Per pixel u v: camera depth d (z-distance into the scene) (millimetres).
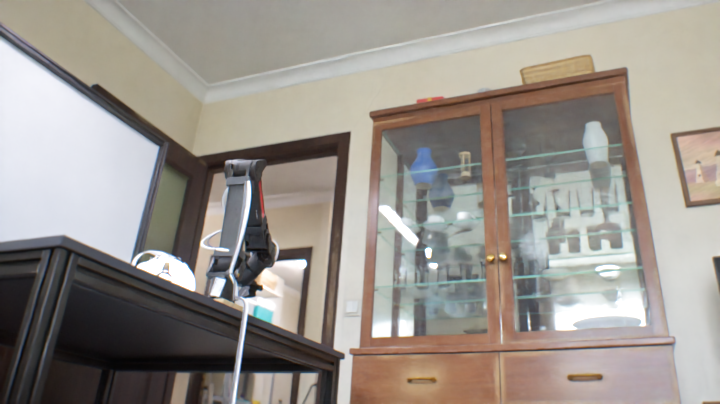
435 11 3200
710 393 2145
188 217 3414
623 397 1869
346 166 3263
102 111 2395
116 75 3258
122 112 2460
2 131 1964
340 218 3117
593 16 3114
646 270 2085
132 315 1463
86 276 1039
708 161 2538
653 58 2892
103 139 2378
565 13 3141
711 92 2698
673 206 2523
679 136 2635
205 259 5522
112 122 2437
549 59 3116
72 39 3000
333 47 3513
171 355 2019
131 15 3320
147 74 3496
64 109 2219
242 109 3800
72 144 2230
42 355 935
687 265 2390
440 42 3394
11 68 2030
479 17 3226
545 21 3193
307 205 5381
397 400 2135
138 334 1697
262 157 3550
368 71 3551
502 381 2033
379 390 2177
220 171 3748
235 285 1419
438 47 3407
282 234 5331
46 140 2124
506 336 2159
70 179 2197
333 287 2939
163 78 3625
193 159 3535
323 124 3485
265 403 7083
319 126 3489
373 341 2340
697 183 2513
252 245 1737
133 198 2482
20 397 882
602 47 3030
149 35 3461
